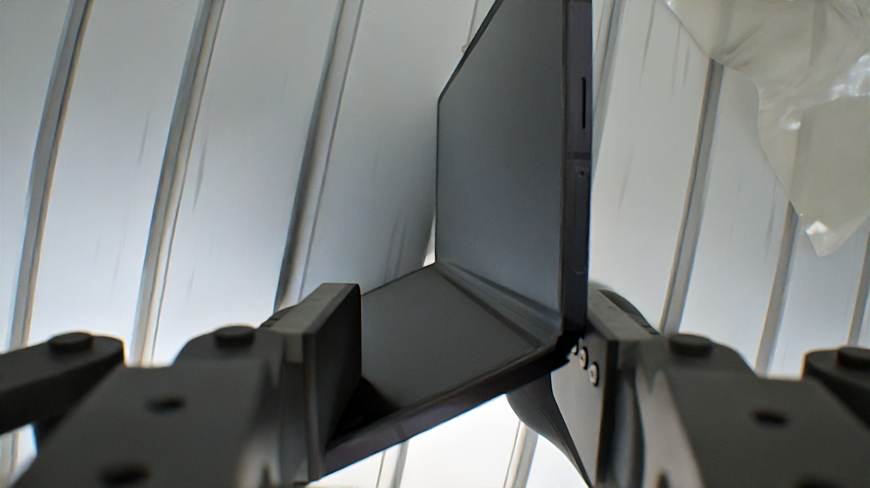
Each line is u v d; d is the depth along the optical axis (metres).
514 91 0.111
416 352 0.110
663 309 0.252
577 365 0.086
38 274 0.219
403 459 0.241
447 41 0.235
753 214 0.255
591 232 0.246
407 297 0.179
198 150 0.226
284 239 0.231
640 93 0.246
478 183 0.147
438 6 0.234
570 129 0.080
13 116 0.216
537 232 0.095
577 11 0.079
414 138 0.235
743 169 0.254
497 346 0.092
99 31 0.218
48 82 0.217
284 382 0.063
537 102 0.096
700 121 0.251
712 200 0.252
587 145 0.080
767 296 0.258
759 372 0.266
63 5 0.216
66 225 0.220
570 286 0.081
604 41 0.256
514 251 0.110
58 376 0.052
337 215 0.233
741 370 0.055
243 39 0.226
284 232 0.231
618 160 0.246
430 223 0.238
